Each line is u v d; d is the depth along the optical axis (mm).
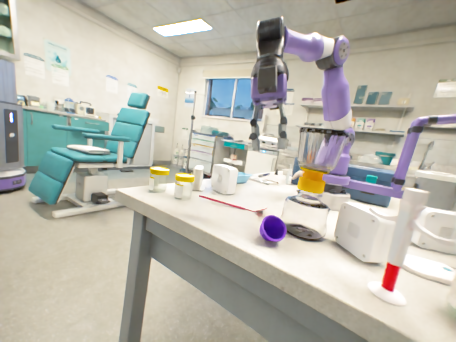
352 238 379
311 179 403
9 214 1971
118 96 4329
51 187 1984
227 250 346
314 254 353
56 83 3578
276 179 1031
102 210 2287
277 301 345
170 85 5214
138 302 573
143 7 3388
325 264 328
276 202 624
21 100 3097
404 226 263
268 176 1085
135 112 2524
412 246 464
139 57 4506
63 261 1458
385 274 281
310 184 399
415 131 583
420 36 2932
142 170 4447
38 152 3122
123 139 2208
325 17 2879
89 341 990
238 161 4018
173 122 5509
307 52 503
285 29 452
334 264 333
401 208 267
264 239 375
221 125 4724
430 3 2486
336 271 315
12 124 2348
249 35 3613
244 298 406
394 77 3074
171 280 1405
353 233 378
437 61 2858
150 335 1043
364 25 2954
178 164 5331
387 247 349
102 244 1692
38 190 2066
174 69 5215
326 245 394
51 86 3541
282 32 397
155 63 4803
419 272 345
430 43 2866
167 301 1240
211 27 3536
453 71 2791
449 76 2808
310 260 332
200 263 464
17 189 2538
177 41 4366
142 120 2441
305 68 3692
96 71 3963
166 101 5215
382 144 3173
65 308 1131
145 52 4584
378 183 787
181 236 460
